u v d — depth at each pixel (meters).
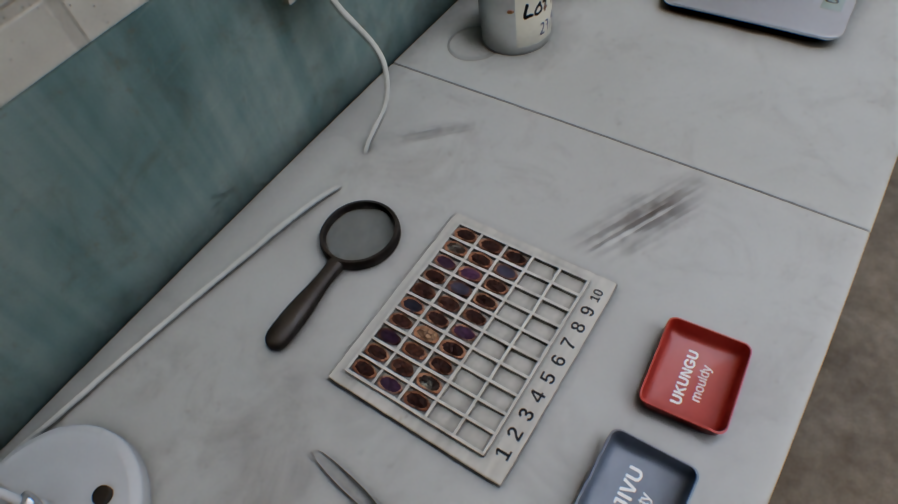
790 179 0.592
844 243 0.542
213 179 0.622
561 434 0.479
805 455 1.231
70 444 0.510
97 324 0.575
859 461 1.209
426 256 0.587
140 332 0.591
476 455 0.470
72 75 0.461
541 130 0.676
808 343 0.493
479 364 0.514
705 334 0.498
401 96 0.742
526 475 0.464
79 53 0.458
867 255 1.475
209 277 0.619
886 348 1.335
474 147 0.675
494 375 0.504
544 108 0.696
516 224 0.605
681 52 0.721
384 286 0.583
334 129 0.724
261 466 0.496
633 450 0.461
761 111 0.649
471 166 0.659
